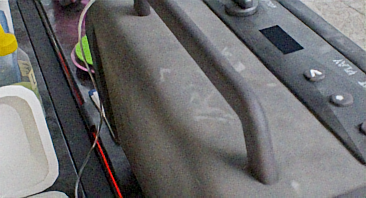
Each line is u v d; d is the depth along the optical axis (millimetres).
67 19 1168
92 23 678
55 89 1024
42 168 646
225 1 621
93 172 842
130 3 649
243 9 589
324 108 460
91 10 680
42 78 1004
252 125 392
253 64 526
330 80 489
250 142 403
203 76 519
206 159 437
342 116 450
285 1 618
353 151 419
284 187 402
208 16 606
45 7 1221
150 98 519
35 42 1165
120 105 656
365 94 469
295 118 459
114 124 753
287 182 405
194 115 477
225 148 440
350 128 438
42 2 1242
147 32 593
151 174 590
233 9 592
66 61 1046
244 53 542
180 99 497
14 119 633
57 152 842
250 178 412
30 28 1215
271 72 513
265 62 523
